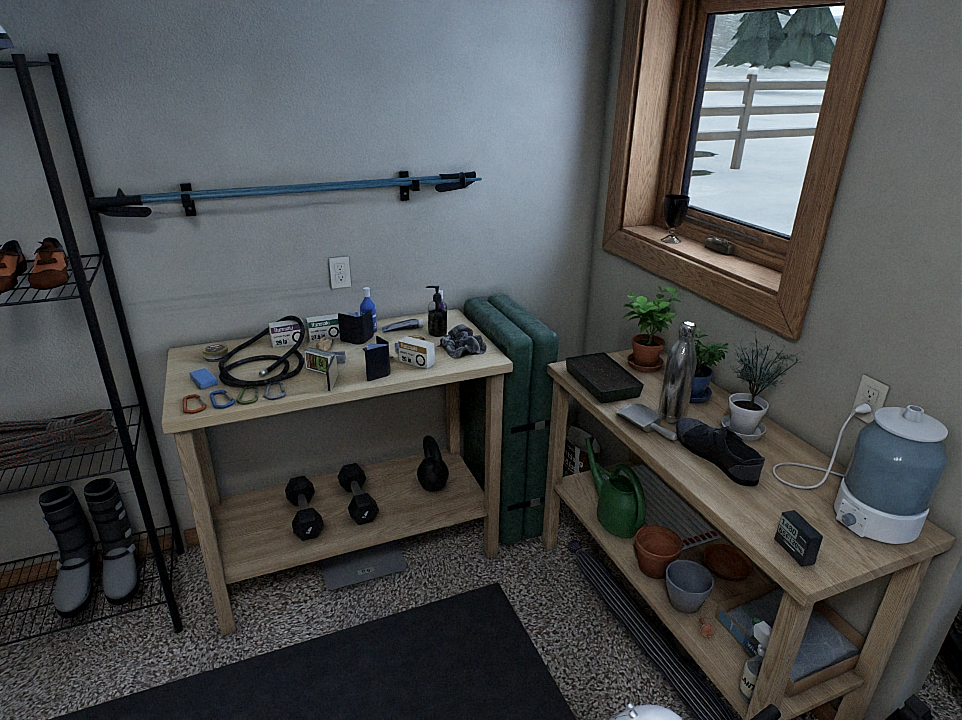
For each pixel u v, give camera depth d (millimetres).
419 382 1941
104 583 2024
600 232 2527
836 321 1588
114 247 1934
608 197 2405
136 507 2311
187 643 2057
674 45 2149
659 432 1730
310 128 2006
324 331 2177
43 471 2130
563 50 2214
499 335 2157
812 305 1647
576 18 2185
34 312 1924
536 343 2129
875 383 1510
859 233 1494
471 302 2406
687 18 2091
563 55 2221
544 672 1967
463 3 2026
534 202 2415
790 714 1517
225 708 1849
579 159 2413
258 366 2002
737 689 1575
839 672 1607
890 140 1391
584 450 2750
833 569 1298
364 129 2070
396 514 2312
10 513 2146
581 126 2359
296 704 1862
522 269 2518
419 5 1979
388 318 2376
